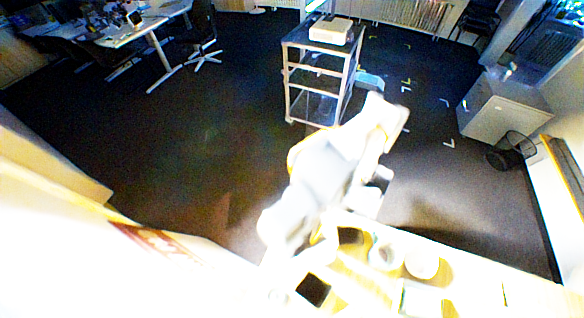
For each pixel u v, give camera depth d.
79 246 0.305
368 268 0.547
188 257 0.723
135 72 2.707
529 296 0.461
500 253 1.185
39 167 0.972
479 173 1.595
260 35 3.264
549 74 1.505
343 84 1.310
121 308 0.200
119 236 0.536
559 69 1.418
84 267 0.254
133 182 1.578
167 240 0.787
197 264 0.699
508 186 1.504
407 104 2.148
